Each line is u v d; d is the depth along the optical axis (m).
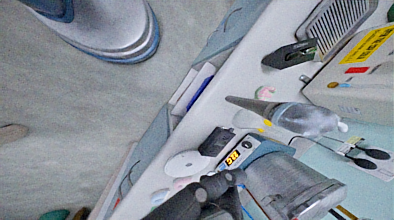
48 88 0.765
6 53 0.638
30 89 0.738
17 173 0.950
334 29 0.252
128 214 0.358
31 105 0.777
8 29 0.603
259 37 0.224
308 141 0.469
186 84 0.925
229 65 0.234
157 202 0.341
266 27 0.219
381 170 0.308
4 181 0.946
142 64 0.878
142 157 0.537
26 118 0.801
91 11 0.500
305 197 0.204
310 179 0.234
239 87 0.266
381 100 0.215
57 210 1.252
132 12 0.543
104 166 1.196
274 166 0.277
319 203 0.192
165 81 0.994
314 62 0.311
